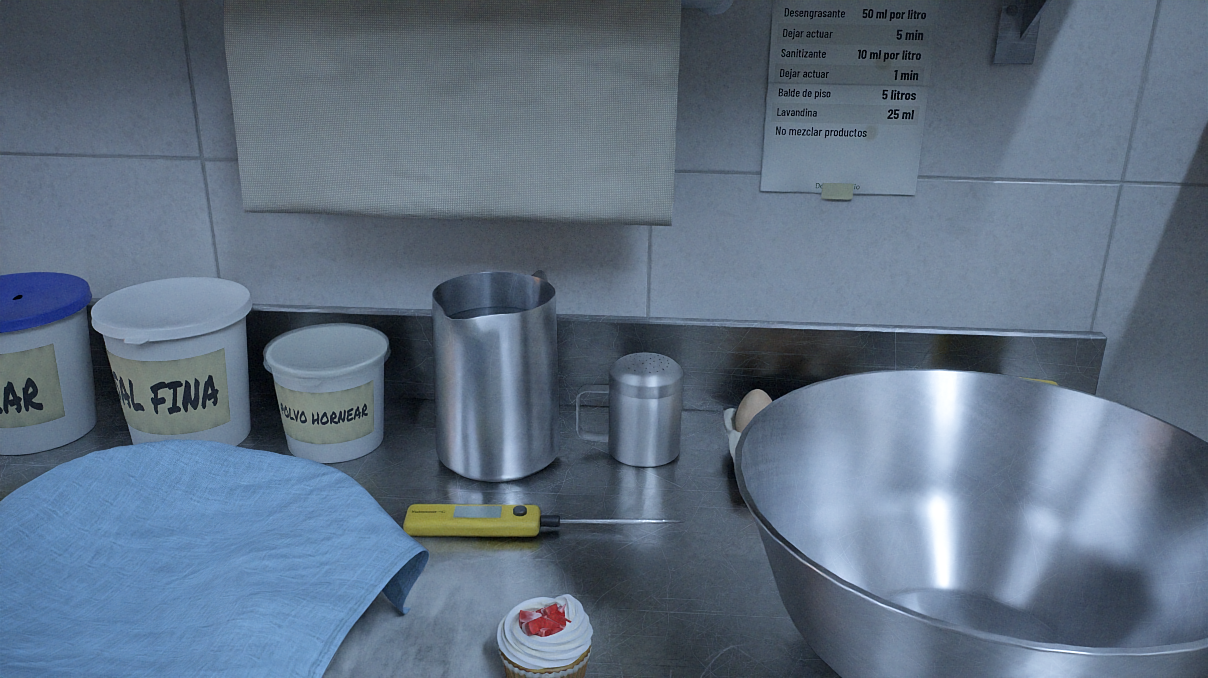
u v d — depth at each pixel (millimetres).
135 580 695
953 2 966
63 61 1038
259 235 1096
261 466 786
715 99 1013
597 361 1106
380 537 698
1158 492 775
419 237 1086
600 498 957
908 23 972
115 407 1113
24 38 1032
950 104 1001
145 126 1059
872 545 842
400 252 1094
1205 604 708
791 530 803
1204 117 991
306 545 695
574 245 1079
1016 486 849
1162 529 766
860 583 820
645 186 962
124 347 958
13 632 629
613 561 868
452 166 965
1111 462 806
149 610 661
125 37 1025
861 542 840
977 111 1002
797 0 971
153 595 678
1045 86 990
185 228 1098
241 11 925
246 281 1117
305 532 710
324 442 998
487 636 779
